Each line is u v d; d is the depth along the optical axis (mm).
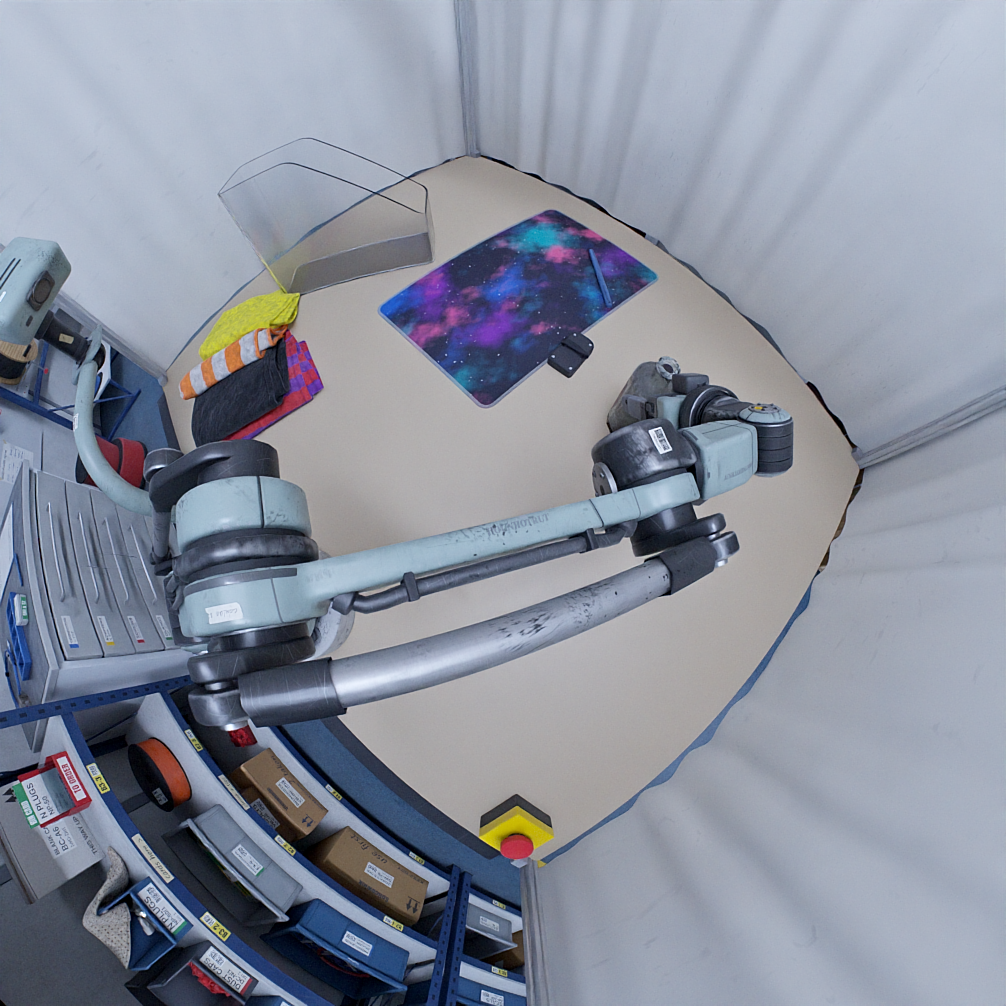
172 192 237
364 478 455
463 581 136
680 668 411
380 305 512
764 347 516
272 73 176
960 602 140
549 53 274
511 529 146
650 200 487
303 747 1078
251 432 444
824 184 209
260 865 443
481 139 579
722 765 317
